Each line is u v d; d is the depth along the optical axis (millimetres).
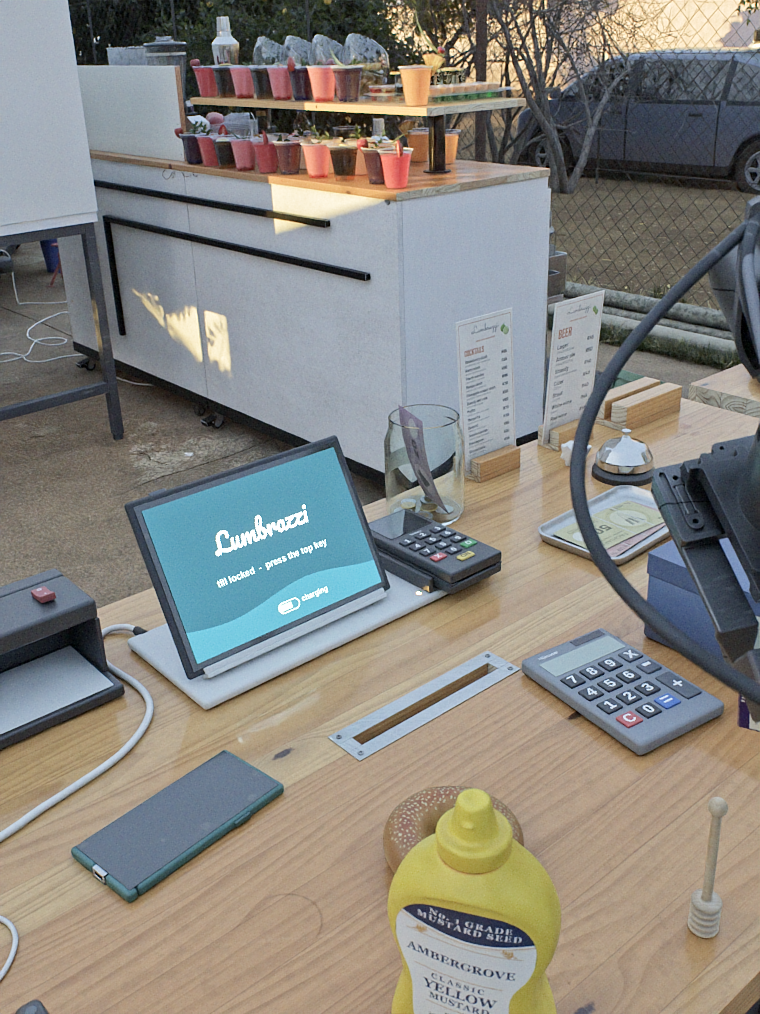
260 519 1018
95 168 3926
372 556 1088
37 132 3194
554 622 1057
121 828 788
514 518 1284
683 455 1452
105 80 3761
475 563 1093
